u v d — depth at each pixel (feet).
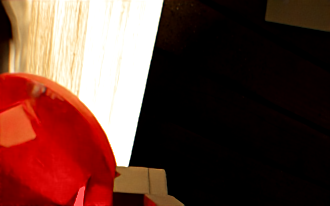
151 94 3.442
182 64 3.374
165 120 3.578
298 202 4.203
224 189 3.990
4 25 0.402
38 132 0.303
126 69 0.612
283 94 3.623
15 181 0.253
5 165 0.251
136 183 0.317
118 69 0.610
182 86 3.450
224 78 3.473
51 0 0.555
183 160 3.775
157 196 0.305
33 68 0.592
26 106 0.309
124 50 0.599
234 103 3.591
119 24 0.581
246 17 3.271
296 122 3.771
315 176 4.084
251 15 3.270
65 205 0.279
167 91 3.450
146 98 3.451
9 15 0.404
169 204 0.296
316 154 3.966
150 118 3.539
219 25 3.266
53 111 0.319
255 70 3.482
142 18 0.582
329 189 4.200
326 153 3.978
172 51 3.304
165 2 3.128
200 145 3.731
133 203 0.306
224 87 3.510
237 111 3.631
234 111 3.626
